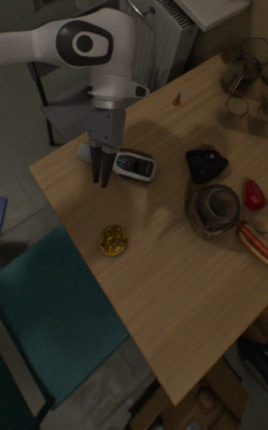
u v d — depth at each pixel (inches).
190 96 45.61
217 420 52.06
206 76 47.61
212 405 51.69
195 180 39.66
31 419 30.63
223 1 43.38
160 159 40.67
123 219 36.73
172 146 41.71
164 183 39.33
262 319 49.06
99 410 50.88
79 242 34.98
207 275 35.32
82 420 50.06
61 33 24.92
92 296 42.46
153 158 40.59
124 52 27.74
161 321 32.74
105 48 26.32
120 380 52.94
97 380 52.52
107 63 27.32
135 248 35.52
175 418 51.63
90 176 38.42
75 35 24.97
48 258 43.74
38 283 42.25
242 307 34.38
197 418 52.02
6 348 52.72
